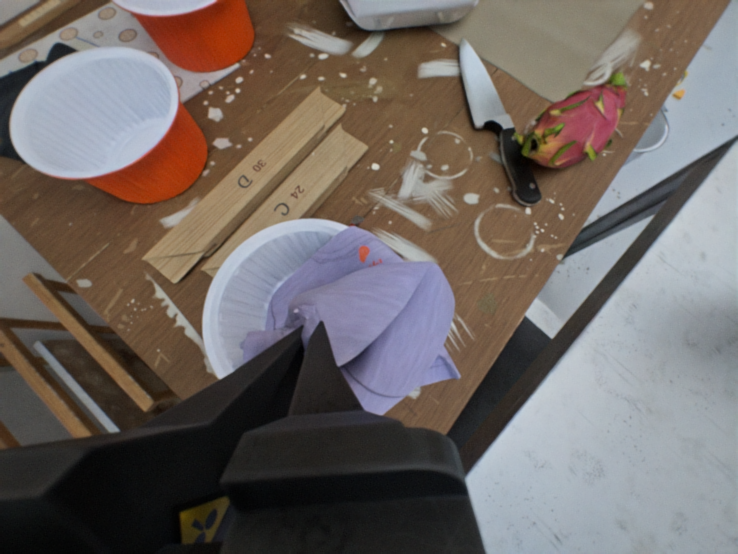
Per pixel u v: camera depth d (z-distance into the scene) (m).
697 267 0.317
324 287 0.146
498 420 0.297
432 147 0.342
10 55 0.379
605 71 0.375
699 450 0.267
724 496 0.257
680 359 0.290
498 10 0.401
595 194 0.325
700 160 0.416
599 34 0.392
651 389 0.282
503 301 0.291
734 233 0.328
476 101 0.350
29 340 0.708
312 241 0.252
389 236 0.310
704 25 0.398
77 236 0.311
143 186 0.286
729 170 0.351
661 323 0.300
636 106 0.359
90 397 0.665
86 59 0.280
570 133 0.274
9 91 0.350
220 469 0.058
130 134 0.342
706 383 0.284
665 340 0.295
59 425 0.664
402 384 0.192
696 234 0.328
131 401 0.734
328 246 0.236
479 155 0.339
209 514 0.055
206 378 0.270
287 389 0.087
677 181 0.436
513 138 0.326
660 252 0.322
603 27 0.395
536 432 0.272
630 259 0.346
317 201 0.308
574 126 0.271
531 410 0.277
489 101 0.350
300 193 0.305
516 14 0.400
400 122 0.352
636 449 0.268
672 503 0.256
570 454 0.266
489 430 0.296
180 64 0.360
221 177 0.331
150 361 0.275
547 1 0.410
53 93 0.278
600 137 0.279
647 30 0.395
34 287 0.562
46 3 0.399
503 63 0.377
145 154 0.251
